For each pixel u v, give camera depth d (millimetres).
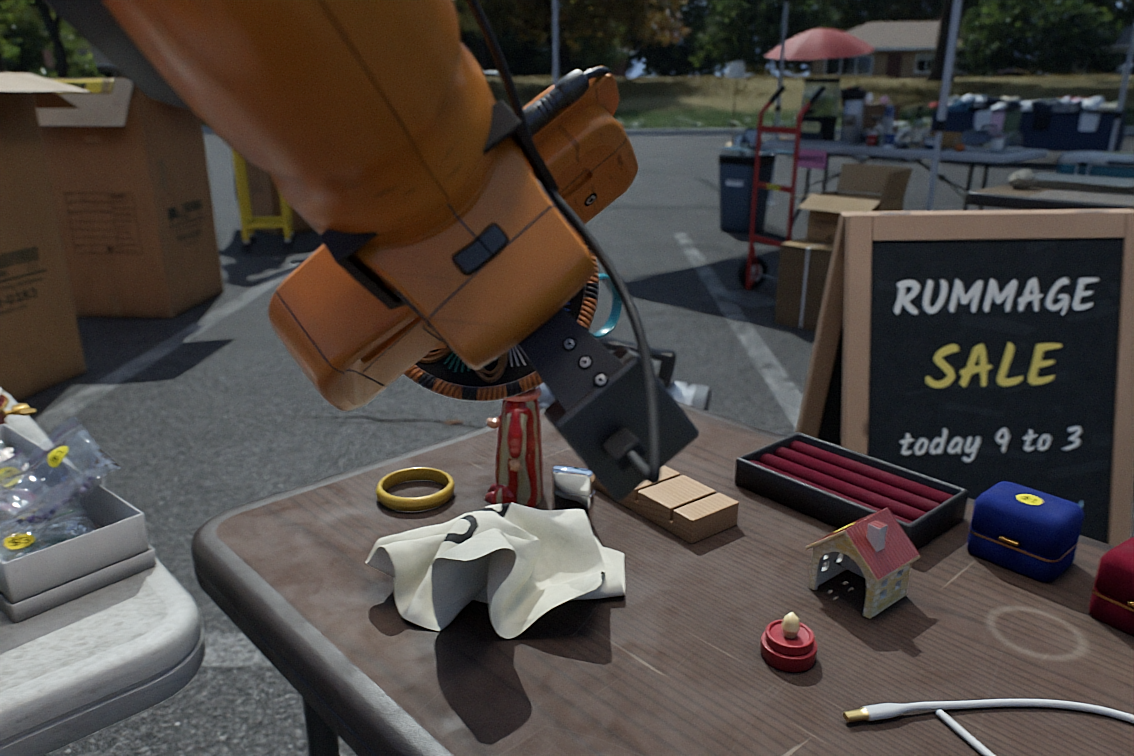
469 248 313
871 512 752
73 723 585
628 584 694
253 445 2816
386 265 314
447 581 622
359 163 261
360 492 850
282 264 5709
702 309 4569
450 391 509
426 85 254
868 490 816
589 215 444
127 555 699
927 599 674
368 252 314
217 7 200
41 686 574
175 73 225
